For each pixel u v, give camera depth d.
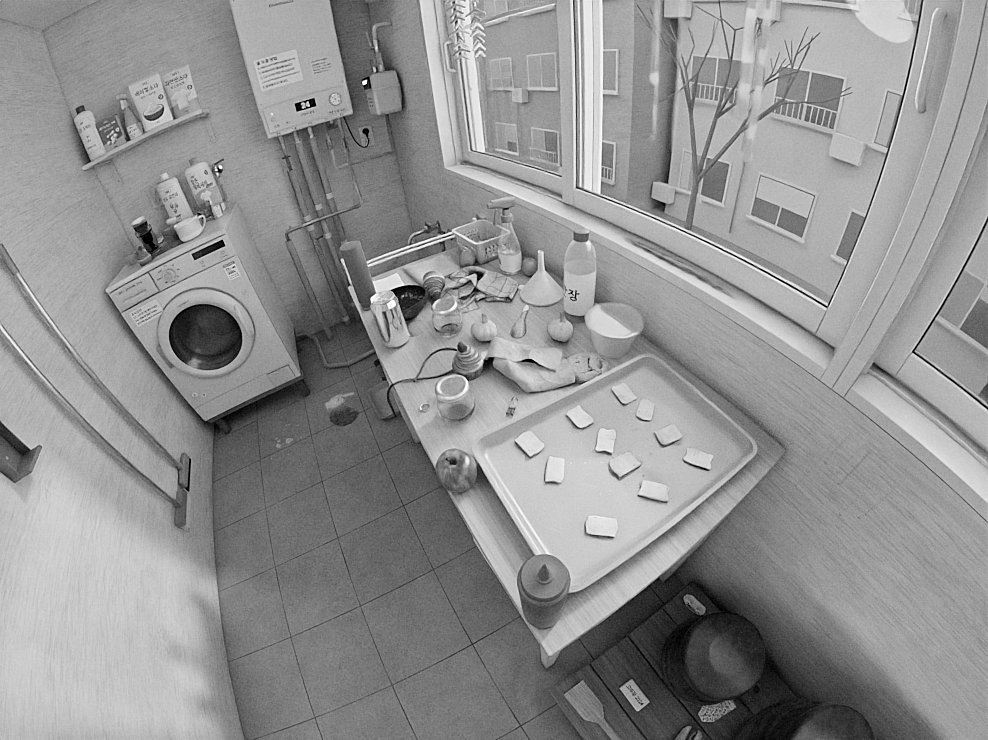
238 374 1.581
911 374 0.400
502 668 0.967
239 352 1.492
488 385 0.747
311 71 1.294
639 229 0.785
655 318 0.782
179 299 1.214
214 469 1.573
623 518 0.521
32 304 0.645
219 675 0.850
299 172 1.727
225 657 0.938
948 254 0.297
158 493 1.035
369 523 1.363
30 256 0.650
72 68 0.754
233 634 1.012
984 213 0.233
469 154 1.404
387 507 1.413
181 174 1.373
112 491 0.814
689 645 0.655
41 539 0.472
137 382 1.178
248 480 1.523
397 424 1.725
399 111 1.615
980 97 0.152
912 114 0.249
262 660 0.956
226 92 1.279
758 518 0.701
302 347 2.241
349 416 1.782
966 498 0.288
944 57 0.180
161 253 1.163
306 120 1.415
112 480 0.834
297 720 0.821
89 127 0.896
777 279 0.549
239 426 1.778
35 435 0.565
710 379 0.704
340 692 0.904
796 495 0.589
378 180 1.994
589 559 0.482
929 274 0.331
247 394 1.666
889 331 0.390
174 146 1.277
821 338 0.505
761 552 0.720
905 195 0.304
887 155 0.307
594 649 0.985
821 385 0.481
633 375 0.730
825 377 0.471
